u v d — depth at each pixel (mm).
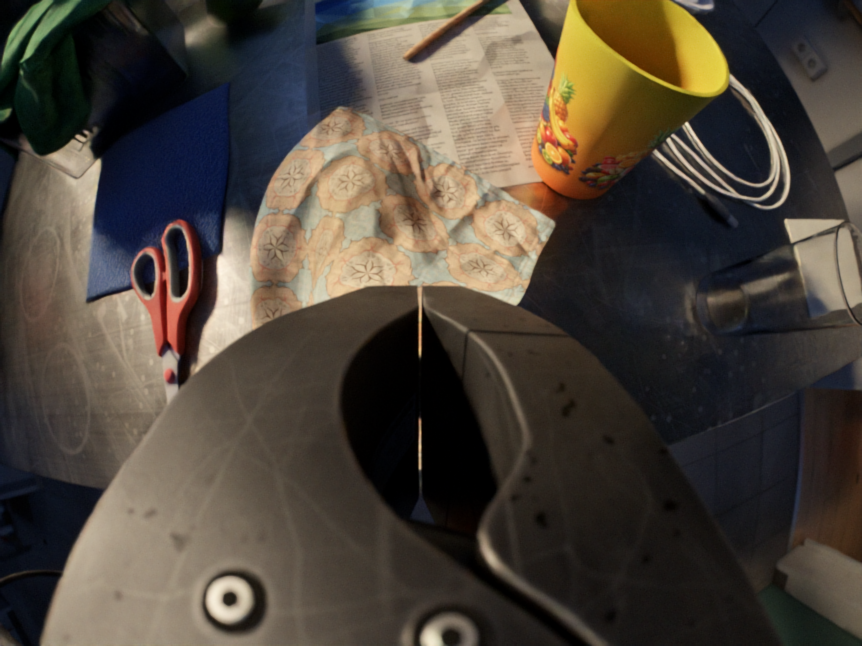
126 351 221
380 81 234
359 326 59
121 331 223
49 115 146
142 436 214
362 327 58
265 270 205
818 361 200
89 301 228
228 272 223
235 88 241
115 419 216
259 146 233
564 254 217
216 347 219
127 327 223
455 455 73
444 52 235
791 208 214
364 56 237
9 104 115
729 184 218
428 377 79
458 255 190
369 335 55
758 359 204
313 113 233
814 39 486
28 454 216
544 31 237
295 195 197
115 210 233
